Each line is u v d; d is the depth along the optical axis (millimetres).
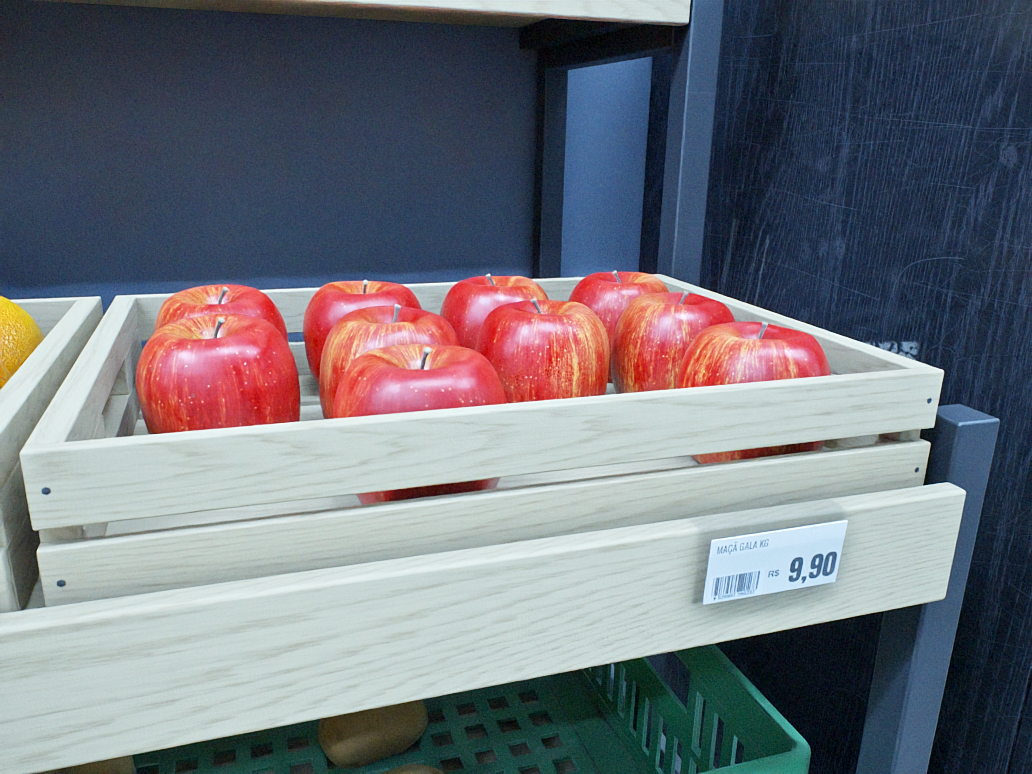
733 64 748
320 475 297
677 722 616
